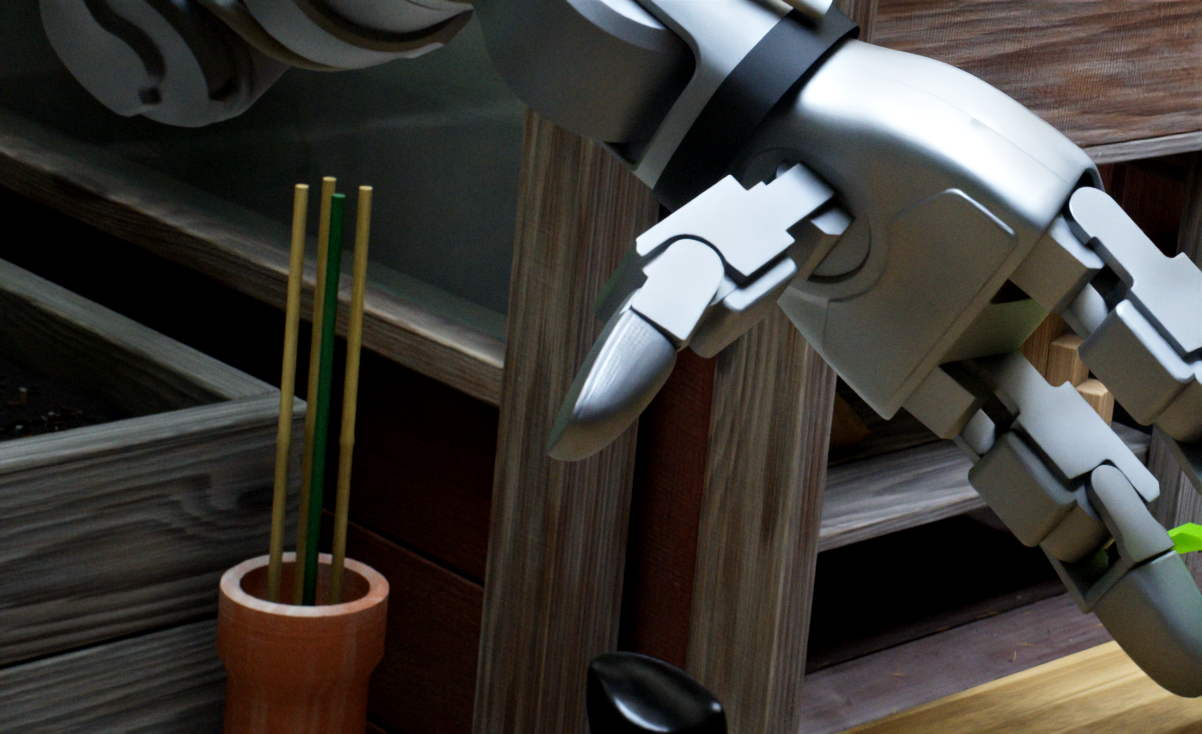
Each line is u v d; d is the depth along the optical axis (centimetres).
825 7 72.0
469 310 213.6
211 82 82.0
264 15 79.6
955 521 328.6
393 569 216.7
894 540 320.8
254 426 208.3
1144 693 82.6
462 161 217.3
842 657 289.8
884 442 301.4
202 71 81.6
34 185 237.4
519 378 201.9
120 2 81.3
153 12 80.9
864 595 305.0
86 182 233.6
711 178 72.5
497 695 206.2
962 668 289.9
